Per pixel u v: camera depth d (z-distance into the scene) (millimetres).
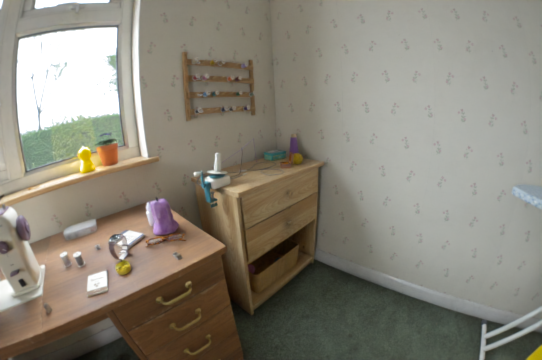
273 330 1059
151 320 485
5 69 392
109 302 381
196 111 1046
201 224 1272
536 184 519
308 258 1570
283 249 1596
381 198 1183
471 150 762
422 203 1014
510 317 625
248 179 1042
